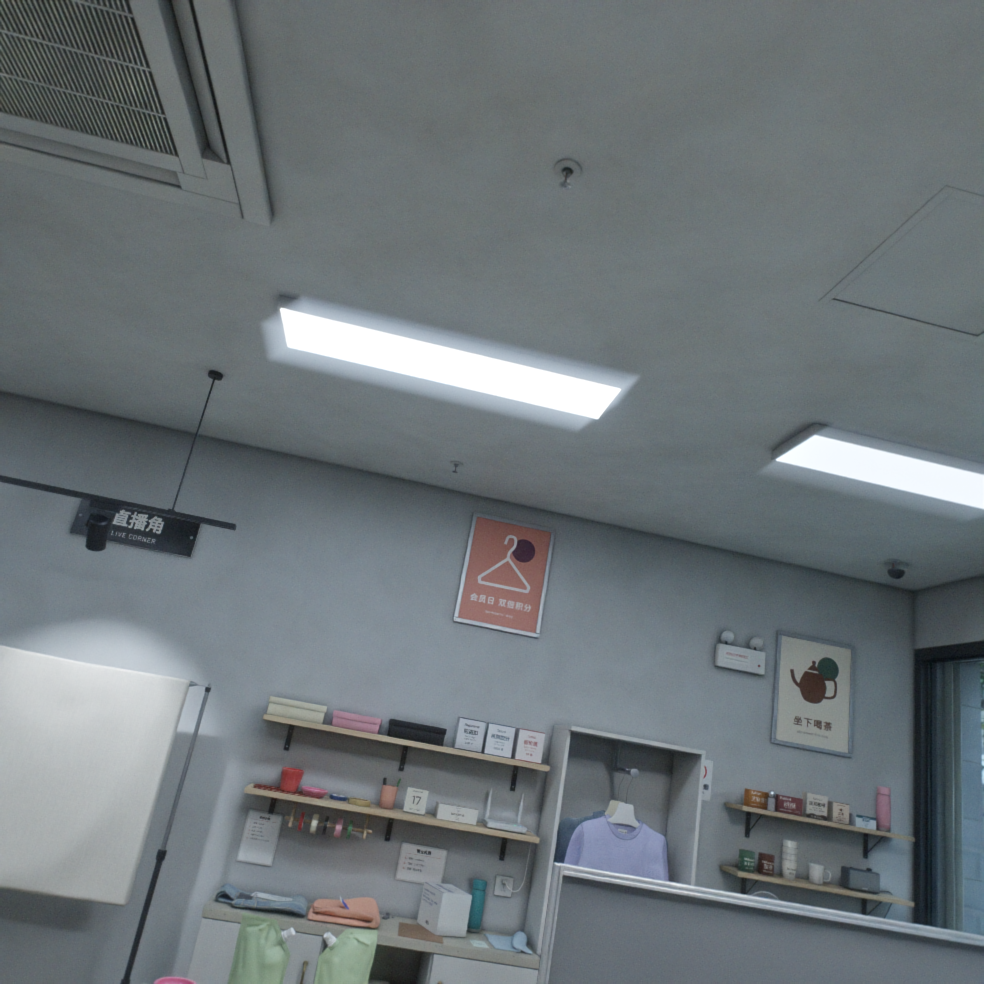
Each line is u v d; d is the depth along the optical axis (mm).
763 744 4112
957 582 4179
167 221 2250
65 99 1794
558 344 2527
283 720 3557
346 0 1451
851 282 1971
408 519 4144
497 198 1903
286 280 2446
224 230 2243
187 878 3510
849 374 2387
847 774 4139
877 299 2017
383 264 2265
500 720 3927
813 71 1420
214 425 3903
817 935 1843
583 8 1381
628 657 4126
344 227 2127
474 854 3732
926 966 1862
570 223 1944
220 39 1545
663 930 1792
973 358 2191
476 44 1492
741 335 2288
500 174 1821
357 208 2037
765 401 2647
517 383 2762
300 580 3962
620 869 3533
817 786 4095
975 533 3470
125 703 3390
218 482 4035
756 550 4299
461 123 1691
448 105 1649
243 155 1864
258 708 3759
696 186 1746
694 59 1439
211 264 2434
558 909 1769
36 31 1626
